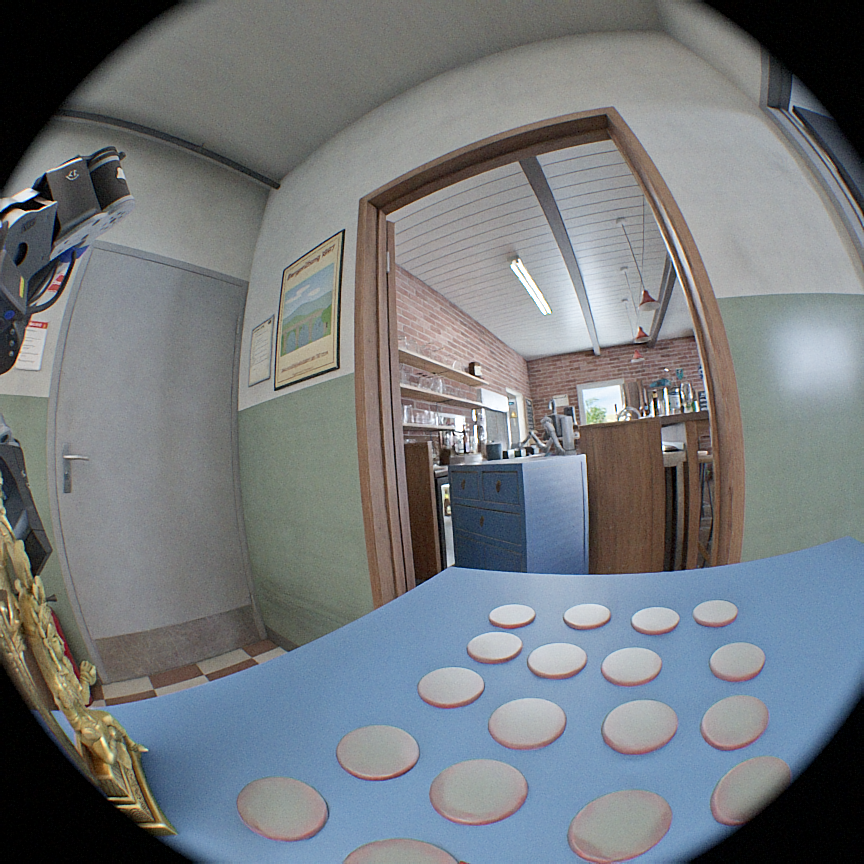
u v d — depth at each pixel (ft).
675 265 2.078
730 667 0.434
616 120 1.973
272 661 0.796
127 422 3.209
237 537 4.676
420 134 3.274
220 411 4.709
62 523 2.002
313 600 3.857
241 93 2.626
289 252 4.522
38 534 0.212
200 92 2.145
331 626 3.678
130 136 2.051
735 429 1.682
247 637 4.307
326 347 3.762
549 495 4.085
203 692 0.534
